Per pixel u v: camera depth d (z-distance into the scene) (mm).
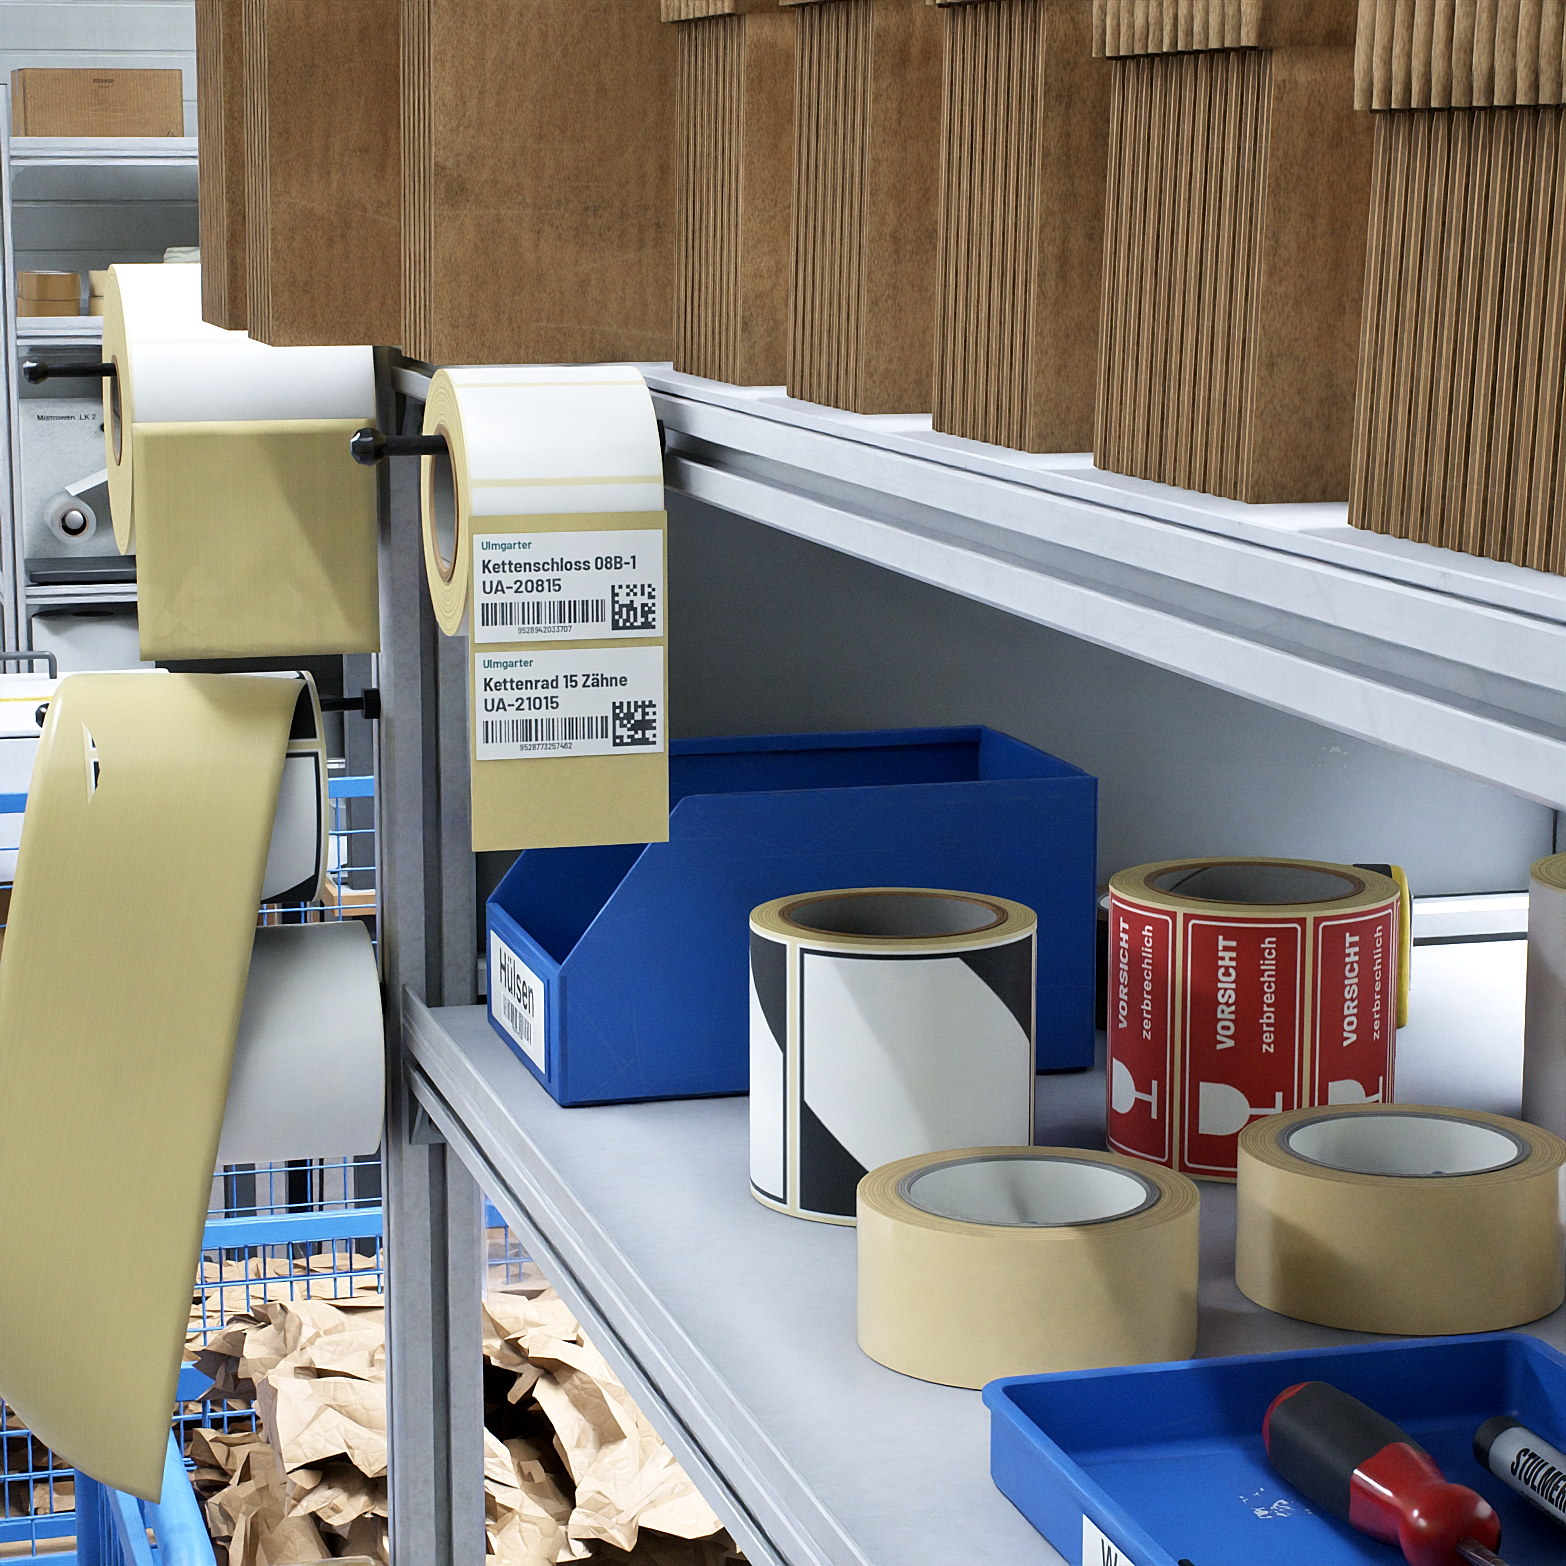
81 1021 1594
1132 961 1395
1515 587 590
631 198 1212
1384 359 663
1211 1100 1378
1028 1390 1069
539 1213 1381
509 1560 2075
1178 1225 1163
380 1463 2062
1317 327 721
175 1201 1607
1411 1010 1661
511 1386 2371
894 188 964
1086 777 1527
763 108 1079
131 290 1569
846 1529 1004
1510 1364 1109
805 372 1028
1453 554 635
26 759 4893
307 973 1635
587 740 1108
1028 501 813
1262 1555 1005
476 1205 1690
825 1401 1141
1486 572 608
